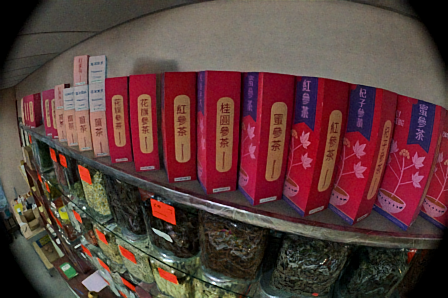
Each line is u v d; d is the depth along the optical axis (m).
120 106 0.493
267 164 0.355
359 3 0.423
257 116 0.333
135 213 0.696
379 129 0.247
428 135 0.214
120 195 0.702
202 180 0.423
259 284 0.611
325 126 0.289
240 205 0.373
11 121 2.452
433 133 0.203
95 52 0.944
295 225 0.323
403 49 0.403
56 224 1.503
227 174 0.407
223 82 0.350
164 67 0.775
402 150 0.270
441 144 0.234
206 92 0.347
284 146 0.356
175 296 0.774
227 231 0.523
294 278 0.478
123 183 0.674
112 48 0.876
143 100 0.444
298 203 0.346
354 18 0.450
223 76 0.347
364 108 0.267
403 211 0.263
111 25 0.801
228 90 0.358
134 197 0.688
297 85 0.323
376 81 0.482
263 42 0.599
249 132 0.364
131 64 0.845
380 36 0.430
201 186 0.436
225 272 0.578
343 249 0.459
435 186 0.248
